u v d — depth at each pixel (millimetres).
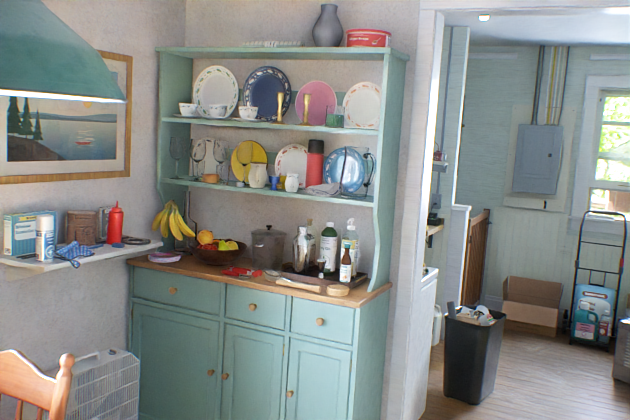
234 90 2988
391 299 2771
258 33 2936
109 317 2846
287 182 2714
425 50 2582
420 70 2599
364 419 2612
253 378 2661
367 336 2525
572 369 4349
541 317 5024
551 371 4285
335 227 2856
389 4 2651
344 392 2472
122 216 2574
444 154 4673
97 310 2771
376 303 2585
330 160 2804
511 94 5348
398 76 2562
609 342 4845
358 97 2726
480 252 5358
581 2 2312
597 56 5024
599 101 5058
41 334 2500
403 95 2652
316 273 2791
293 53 2620
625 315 4940
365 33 2467
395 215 2726
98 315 2780
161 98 2921
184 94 3070
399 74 2571
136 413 2777
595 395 3918
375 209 2510
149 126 2949
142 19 2825
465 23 4399
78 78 810
